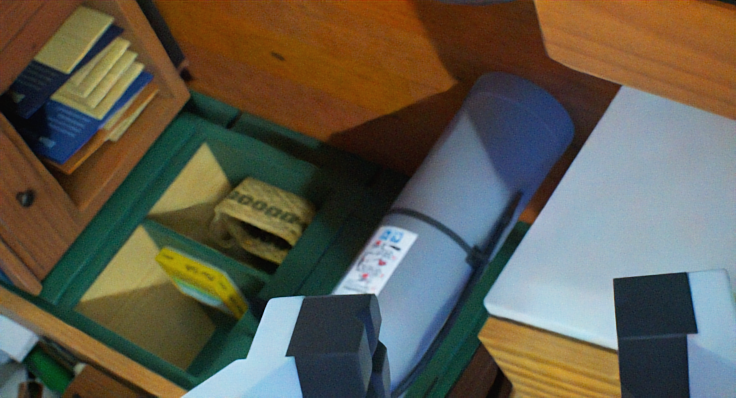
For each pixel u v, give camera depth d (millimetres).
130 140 2969
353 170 2926
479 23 2189
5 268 2725
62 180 2955
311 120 2939
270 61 2809
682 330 149
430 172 2197
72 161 2856
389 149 2819
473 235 2142
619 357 151
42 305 2853
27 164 2638
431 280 2097
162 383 2602
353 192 2768
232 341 2633
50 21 2556
